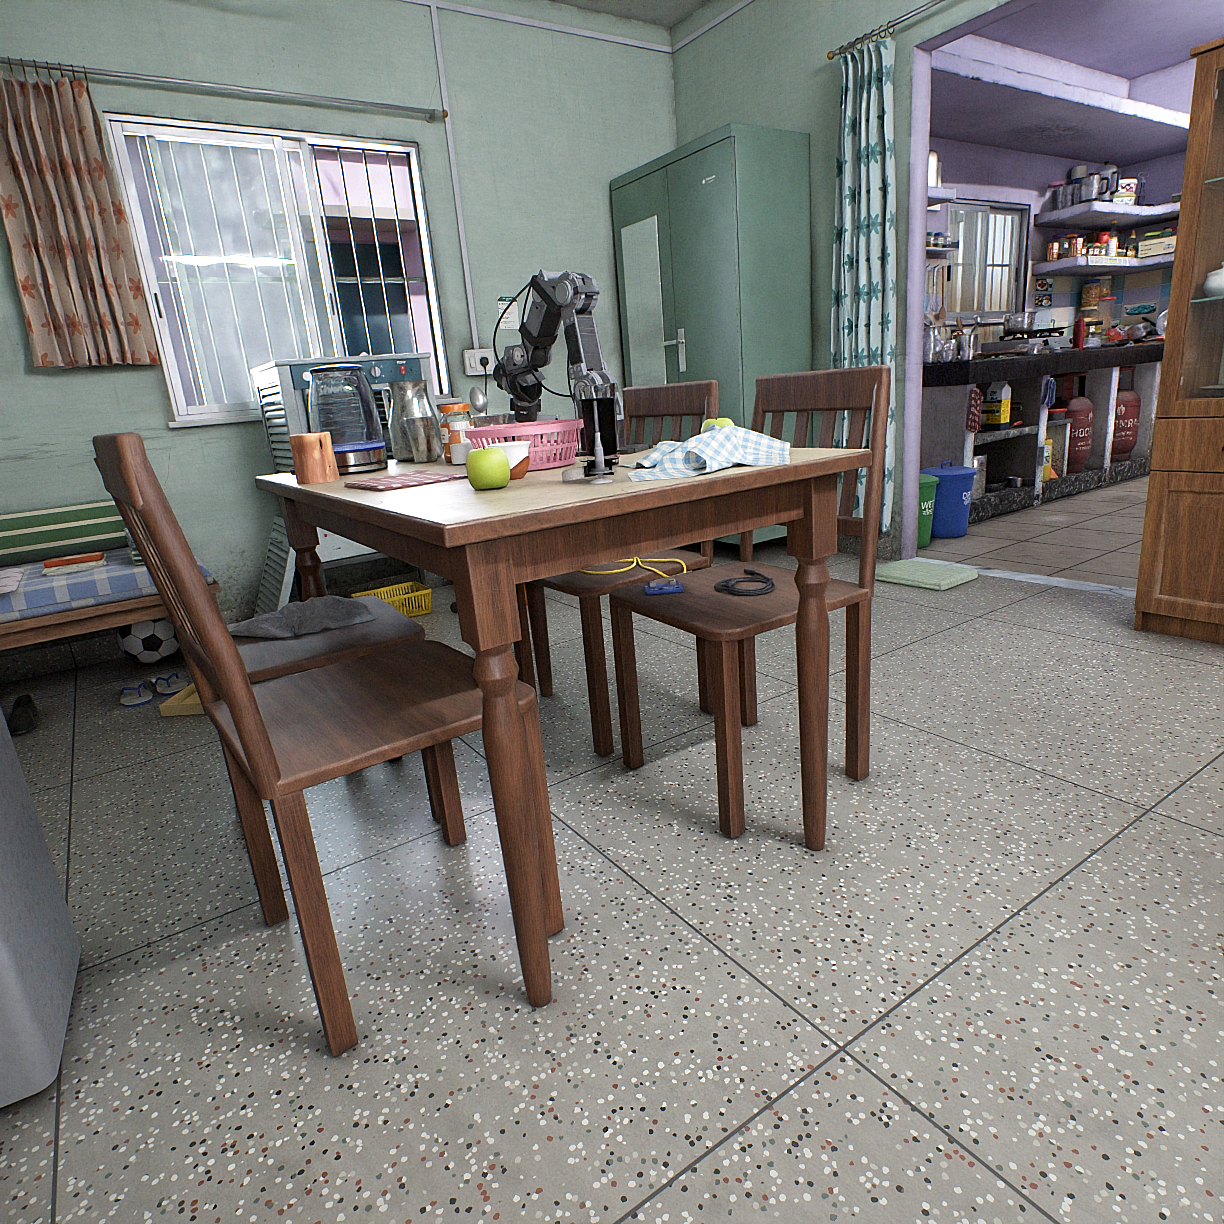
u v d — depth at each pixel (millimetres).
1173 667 2134
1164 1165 850
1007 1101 938
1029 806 1542
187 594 875
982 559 3441
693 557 1992
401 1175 913
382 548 1284
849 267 3283
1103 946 1166
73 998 1248
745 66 3627
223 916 1421
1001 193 4801
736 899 1344
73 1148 985
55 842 1733
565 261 3878
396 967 1253
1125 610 2622
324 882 1497
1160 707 1908
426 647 1448
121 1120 1019
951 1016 1066
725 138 3217
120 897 1507
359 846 1610
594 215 3920
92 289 2820
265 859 1348
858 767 1677
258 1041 1129
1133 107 4279
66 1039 1164
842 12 3163
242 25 2946
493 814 1688
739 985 1153
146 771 2053
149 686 2729
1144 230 5493
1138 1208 810
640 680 2382
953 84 3550
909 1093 959
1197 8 4296
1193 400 2156
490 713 1006
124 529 2664
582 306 1560
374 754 1033
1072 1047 1003
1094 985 1097
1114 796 1550
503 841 1063
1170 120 4527
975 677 2184
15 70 2616
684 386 1985
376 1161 933
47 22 2638
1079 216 4892
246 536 3295
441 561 1062
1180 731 1783
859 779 1687
